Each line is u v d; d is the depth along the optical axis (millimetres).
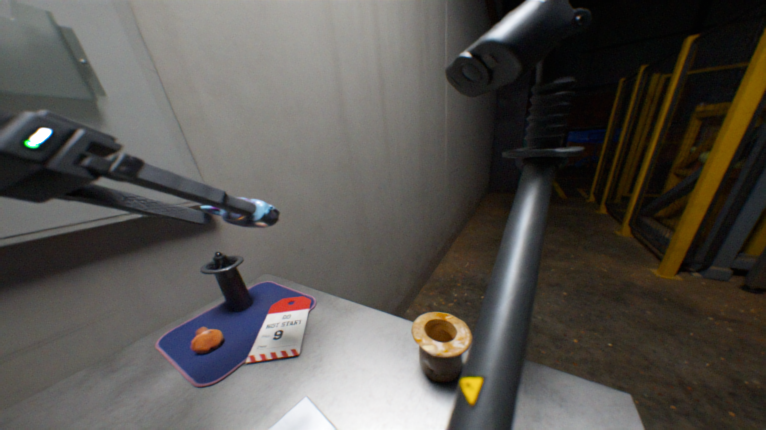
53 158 129
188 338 369
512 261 156
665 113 1820
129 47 324
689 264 1656
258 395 277
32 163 121
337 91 702
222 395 280
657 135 1886
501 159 4200
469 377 118
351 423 242
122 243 352
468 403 110
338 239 786
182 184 181
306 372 302
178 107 389
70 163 133
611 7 7000
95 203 190
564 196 3797
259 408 263
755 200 1318
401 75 1028
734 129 1204
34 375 298
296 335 358
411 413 247
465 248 2196
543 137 225
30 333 292
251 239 524
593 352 1070
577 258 1884
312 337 358
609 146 3098
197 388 290
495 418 103
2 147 114
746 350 1030
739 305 1286
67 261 310
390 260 1147
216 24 421
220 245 470
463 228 2704
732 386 893
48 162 126
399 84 1022
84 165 136
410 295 1445
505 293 142
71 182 141
